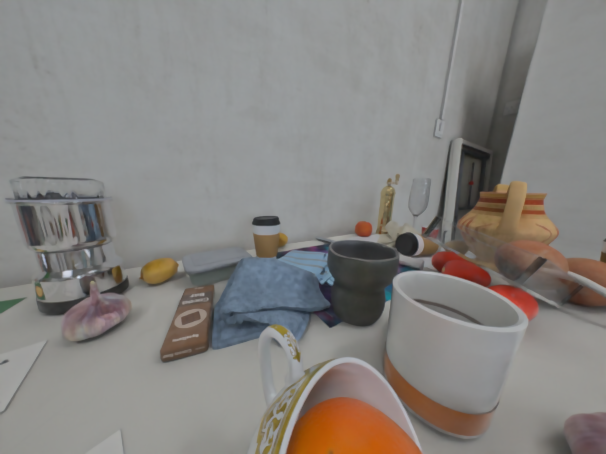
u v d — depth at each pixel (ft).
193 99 1.415
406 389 0.481
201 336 0.656
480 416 0.412
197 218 1.588
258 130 1.708
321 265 1.162
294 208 2.074
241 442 0.425
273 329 0.317
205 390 0.532
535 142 2.701
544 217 1.191
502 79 4.321
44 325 0.759
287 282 0.894
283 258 1.254
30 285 1.050
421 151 3.174
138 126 1.286
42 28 1.012
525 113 2.754
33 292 0.984
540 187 2.700
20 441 0.419
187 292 0.923
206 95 1.452
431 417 0.445
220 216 1.682
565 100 2.462
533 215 1.189
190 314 0.766
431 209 3.777
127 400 0.503
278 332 0.309
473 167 4.096
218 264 1.084
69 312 0.670
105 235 0.895
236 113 1.586
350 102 2.190
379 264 0.676
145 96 1.274
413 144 3.013
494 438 0.442
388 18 2.240
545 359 0.656
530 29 3.924
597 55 2.250
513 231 1.186
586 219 2.413
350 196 2.496
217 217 1.670
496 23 3.671
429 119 3.111
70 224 0.784
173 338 0.644
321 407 0.286
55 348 0.655
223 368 0.597
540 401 0.523
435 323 0.407
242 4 1.458
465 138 3.950
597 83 2.267
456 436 0.431
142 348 0.663
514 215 1.159
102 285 0.889
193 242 1.608
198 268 1.025
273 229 1.326
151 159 1.356
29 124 1.051
